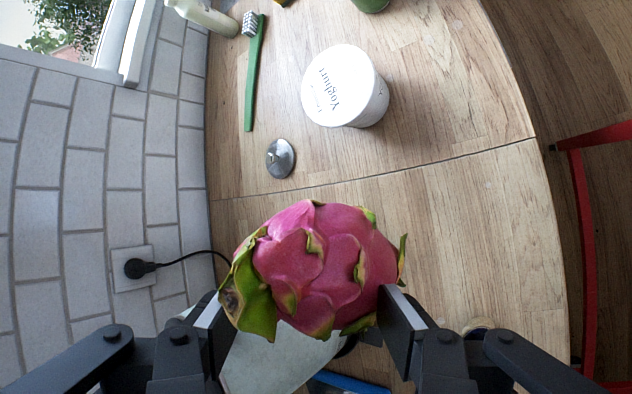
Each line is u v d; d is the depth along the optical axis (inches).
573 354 21.02
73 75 13.26
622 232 21.59
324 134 13.88
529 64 33.86
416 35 11.41
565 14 30.26
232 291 2.63
